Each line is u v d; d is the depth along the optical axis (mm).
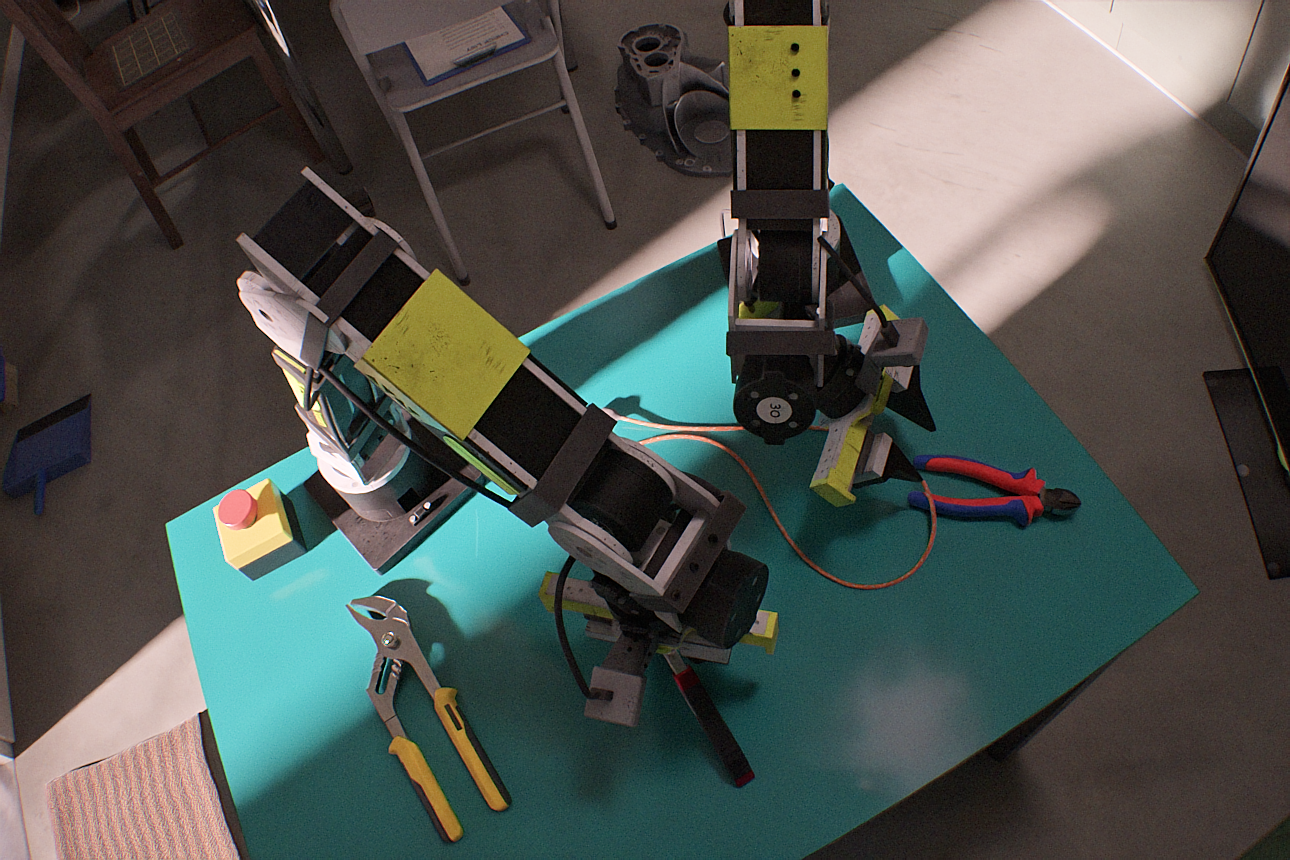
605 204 1984
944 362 900
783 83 618
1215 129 1950
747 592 584
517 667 798
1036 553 782
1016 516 791
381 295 504
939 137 2051
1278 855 970
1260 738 1268
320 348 513
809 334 652
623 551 546
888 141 2063
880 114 2116
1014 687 724
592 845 708
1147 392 1630
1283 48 1573
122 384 2021
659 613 586
